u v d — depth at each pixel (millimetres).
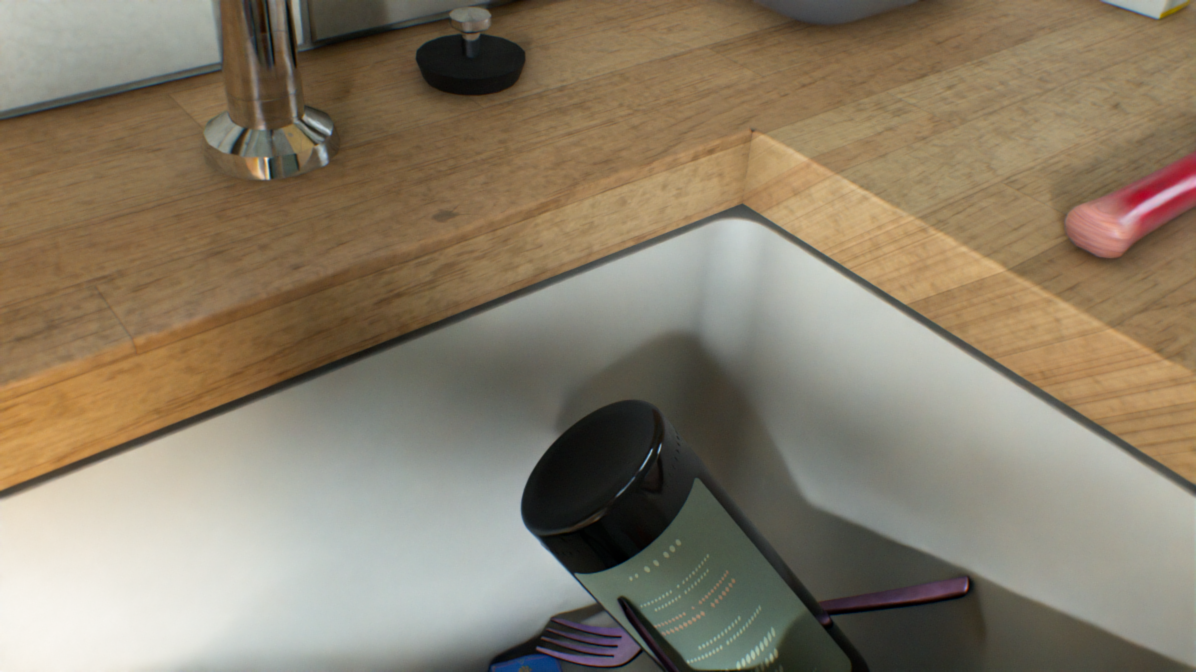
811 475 515
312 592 442
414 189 413
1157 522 376
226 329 353
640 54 520
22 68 432
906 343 440
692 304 504
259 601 426
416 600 486
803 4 544
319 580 441
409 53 509
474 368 436
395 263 382
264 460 392
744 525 419
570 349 466
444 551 482
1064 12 589
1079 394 381
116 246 374
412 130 450
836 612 478
